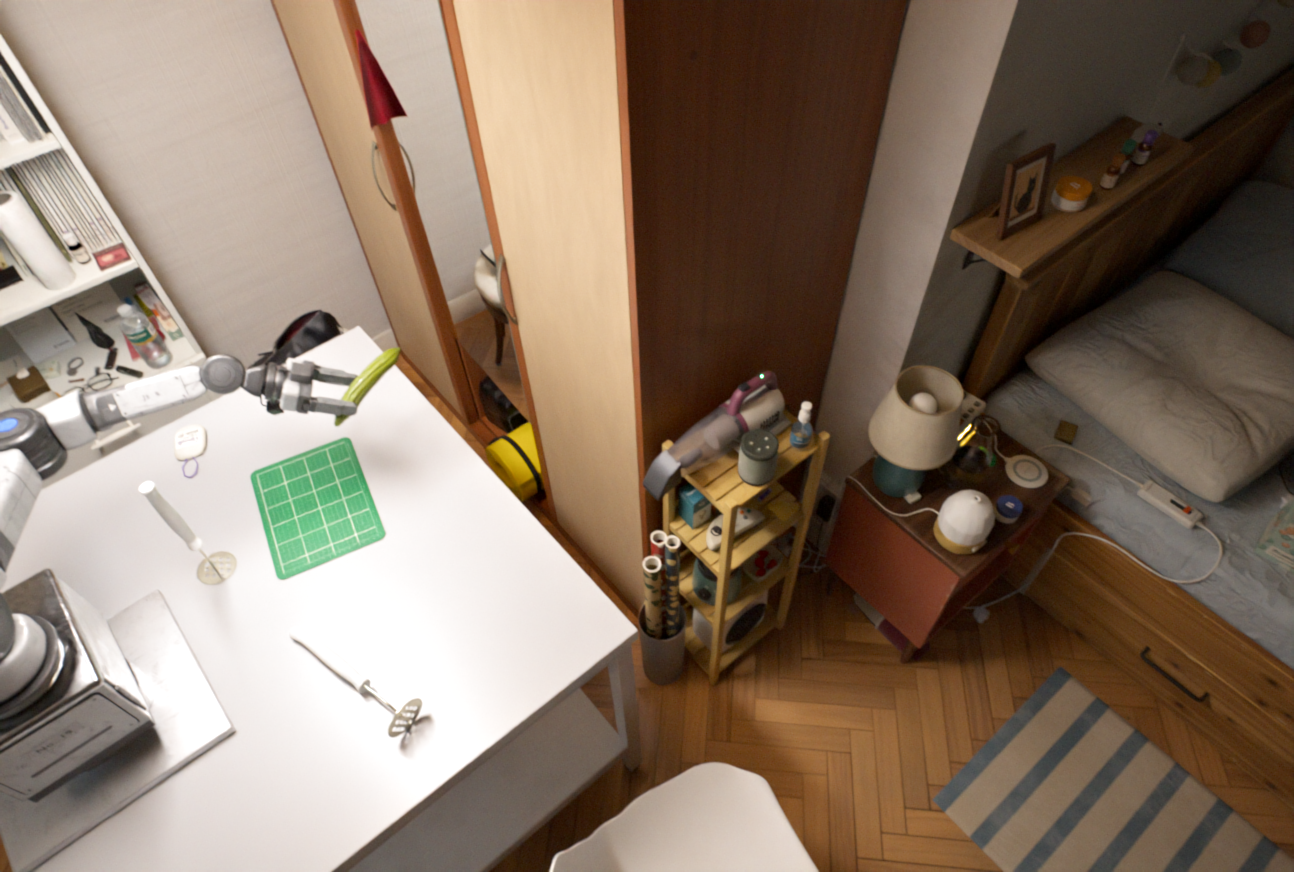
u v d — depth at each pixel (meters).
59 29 1.891
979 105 1.360
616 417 1.723
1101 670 2.297
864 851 2.030
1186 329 2.130
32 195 1.846
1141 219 2.193
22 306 1.886
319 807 1.348
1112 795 2.092
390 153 2.005
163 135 2.165
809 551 2.545
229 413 1.874
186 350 2.233
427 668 1.490
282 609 1.569
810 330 1.858
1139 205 1.998
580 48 1.121
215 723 1.418
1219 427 1.923
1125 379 2.037
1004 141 1.483
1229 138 2.151
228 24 2.104
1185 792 2.092
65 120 2.005
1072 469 2.068
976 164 1.467
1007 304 1.898
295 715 1.443
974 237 1.545
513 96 1.342
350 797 1.357
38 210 1.867
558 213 1.437
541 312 1.745
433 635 1.529
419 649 1.513
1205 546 1.908
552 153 1.340
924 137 1.477
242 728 1.431
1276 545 1.842
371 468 1.769
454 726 1.425
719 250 1.442
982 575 2.276
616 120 1.144
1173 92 1.894
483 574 1.605
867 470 2.015
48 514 1.716
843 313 1.904
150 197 2.237
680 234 1.345
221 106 2.212
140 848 1.317
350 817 1.338
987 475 1.998
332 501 1.716
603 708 2.264
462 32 1.365
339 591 1.590
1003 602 2.430
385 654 1.509
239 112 2.251
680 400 1.674
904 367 1.861
